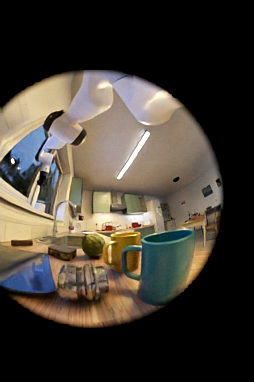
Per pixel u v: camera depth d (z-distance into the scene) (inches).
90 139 40.27
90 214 94.67
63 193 50.89
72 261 6.59
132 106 2.17
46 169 20.89
